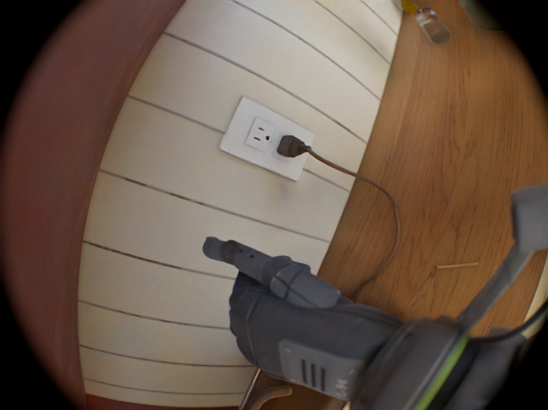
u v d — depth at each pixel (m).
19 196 0.052
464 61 0.263
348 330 0.093
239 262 0.141
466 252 0.228
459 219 0.246
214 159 0.293
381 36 0.371
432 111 0.307
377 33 0.365
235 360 0.377
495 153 0.217
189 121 0.268
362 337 0.089
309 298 0.111
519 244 0.053
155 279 0.287
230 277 0.337
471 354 0.061
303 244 0.384
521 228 0.052
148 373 0.303
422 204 0.294
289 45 0.299
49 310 0.103
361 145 0.396
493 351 0.055
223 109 0.283
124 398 0.287
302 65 0.316
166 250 0.288
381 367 0.073
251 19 0.265
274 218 0.350
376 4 0.350
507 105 0.203
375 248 0.337
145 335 0.293
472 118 0.250
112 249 0.253
